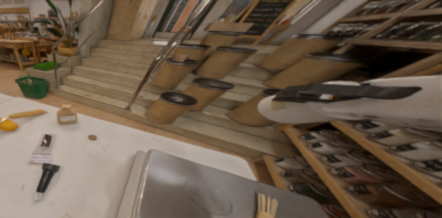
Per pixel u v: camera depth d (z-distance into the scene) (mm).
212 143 1461
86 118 663
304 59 1232
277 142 1341
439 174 565
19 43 3248
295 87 180
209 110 1550
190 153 495
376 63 1238
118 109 1815
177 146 522
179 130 1564
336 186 750
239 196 264
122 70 2203
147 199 253
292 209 247
